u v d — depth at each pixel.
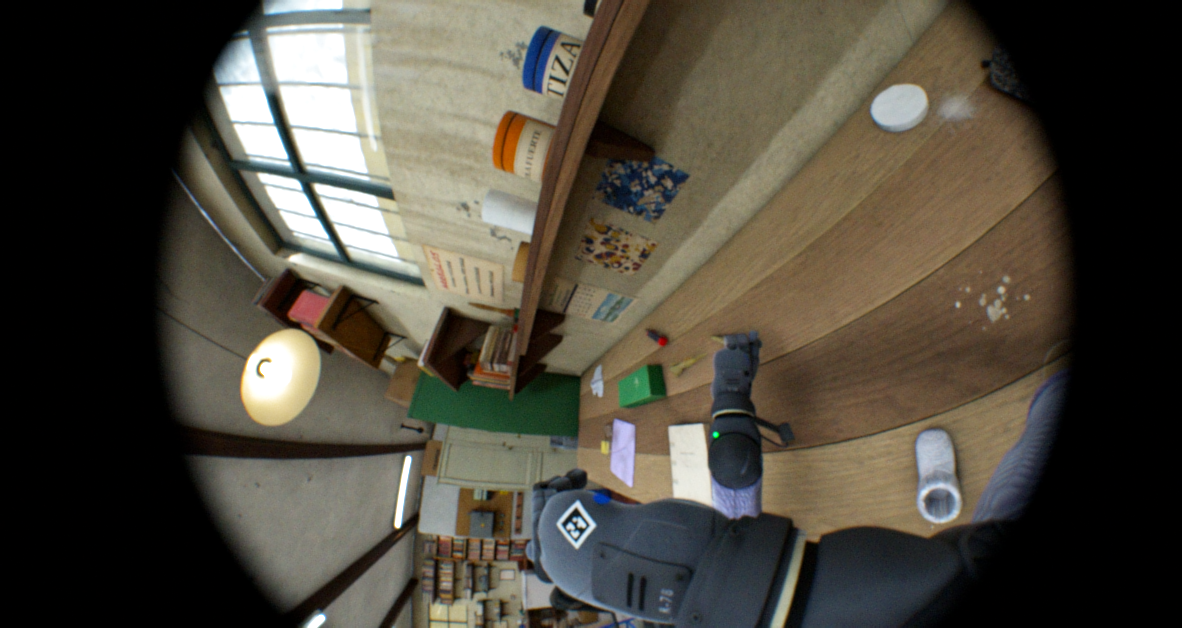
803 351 0.329
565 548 0.065
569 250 0.592
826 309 0.305
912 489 0.114
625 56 0.249
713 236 0.559
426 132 0.305
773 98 0.279
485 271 0.645
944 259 0.143
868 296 0.243
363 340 0.818
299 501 0.564
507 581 2.594
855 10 0.117
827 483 0.218
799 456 0.276
